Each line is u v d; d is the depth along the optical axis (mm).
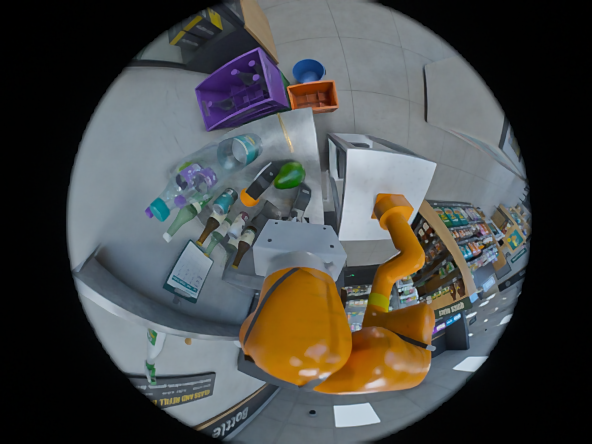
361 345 63
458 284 346
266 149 324
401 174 314
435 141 583
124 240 122
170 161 303
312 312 61
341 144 376
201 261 472
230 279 559
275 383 327
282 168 301
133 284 121
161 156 251
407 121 599
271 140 303
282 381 342
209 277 525
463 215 709
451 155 563
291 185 312
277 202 466
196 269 433
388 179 341
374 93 530
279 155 335
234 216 560
